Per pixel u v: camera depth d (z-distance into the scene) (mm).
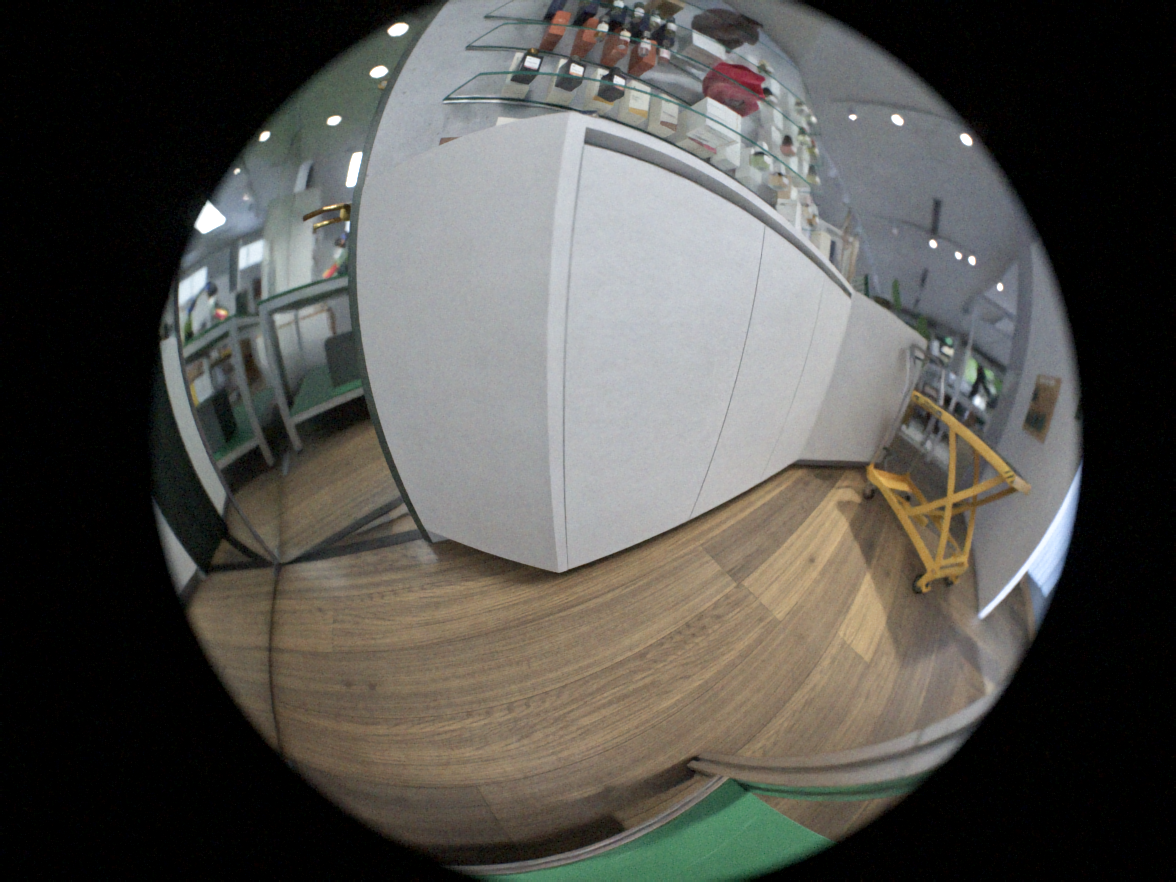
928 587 422
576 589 635
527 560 599
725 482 802
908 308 5185
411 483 537
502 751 233
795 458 1143
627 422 470
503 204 243
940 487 1089
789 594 616
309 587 351
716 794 98
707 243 362
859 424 1082
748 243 397
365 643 326
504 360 352
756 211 389
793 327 602
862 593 558
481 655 426
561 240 271
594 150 215
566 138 192
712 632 537
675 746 279
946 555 553
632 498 589
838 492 1060
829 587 612
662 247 334
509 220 254
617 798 164
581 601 605
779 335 582
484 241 270
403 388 401
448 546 674
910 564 598
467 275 295
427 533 648
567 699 375
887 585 552
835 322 749
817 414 1046
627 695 395
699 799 99
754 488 1069
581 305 329
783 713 302
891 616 437
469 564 640
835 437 1123
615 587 653
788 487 1085
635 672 447
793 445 1026
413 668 335
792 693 344
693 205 314
